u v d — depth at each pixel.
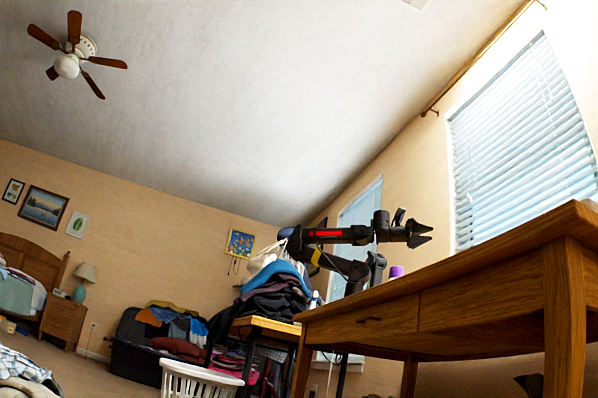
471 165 1.899
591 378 0.770
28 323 3.496
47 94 3.097
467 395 1.303
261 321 1.758
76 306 3.468
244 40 2.283
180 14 2.128
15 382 0.913
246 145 3.433
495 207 1.600
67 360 2.748
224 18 2.130
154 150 3.809
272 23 2.121
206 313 4.354
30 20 2.160
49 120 3.554
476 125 1.894
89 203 4.362
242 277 4.687
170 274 4.393
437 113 2.314
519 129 1.550
